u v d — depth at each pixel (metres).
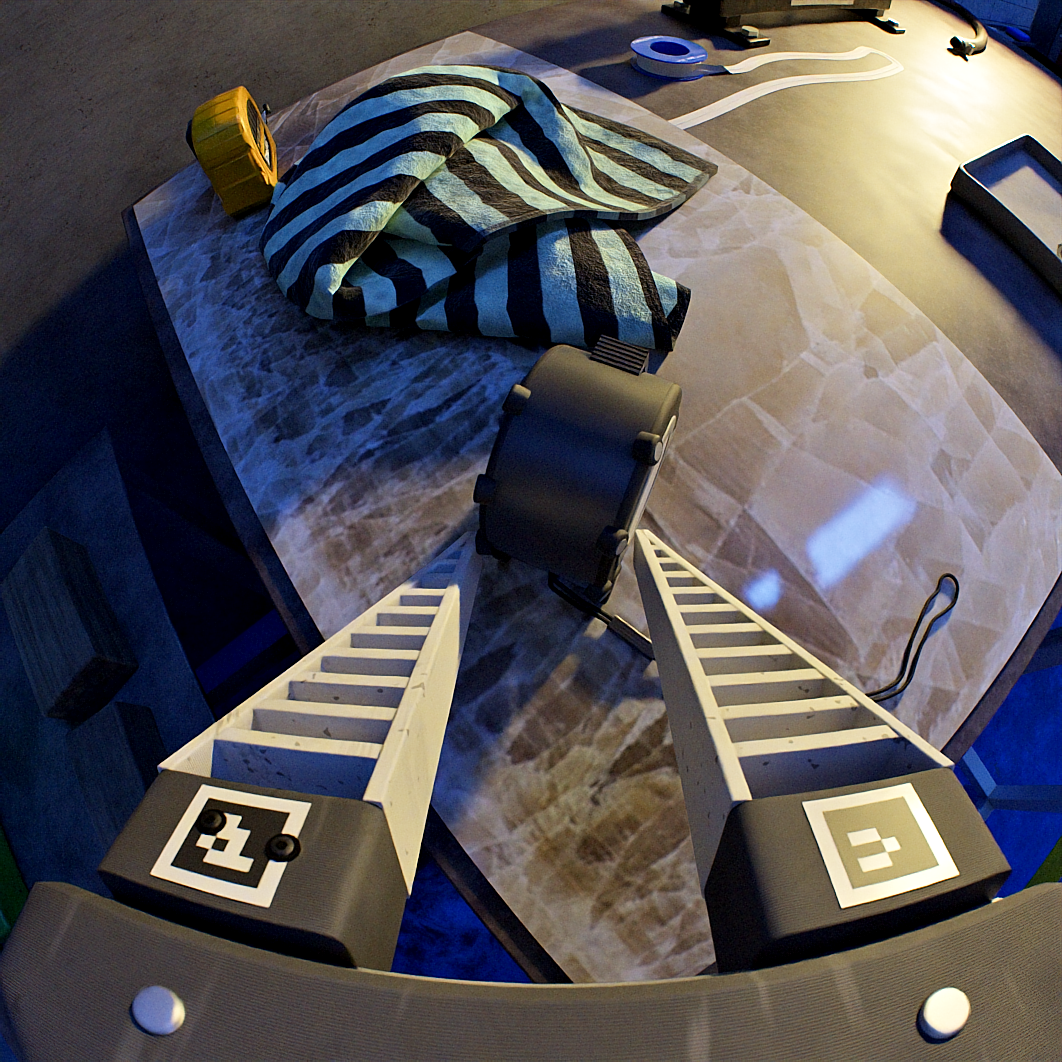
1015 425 0.200
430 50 0.337
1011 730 0.879
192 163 0.318
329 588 0.202
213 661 1.072
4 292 0.299
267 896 0.055
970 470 0.196
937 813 0.059
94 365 0.424
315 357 0.236
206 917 0.054
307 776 0.084
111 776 0.271
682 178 0.252
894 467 0.199
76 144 0.257
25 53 0.164
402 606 0.130
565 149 0.241
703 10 0.316
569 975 0.152
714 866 0.073
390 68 0.331
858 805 0.064
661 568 0.151
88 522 0.374
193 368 0.243
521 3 0.373
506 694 0.185
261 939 0.054
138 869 0.055
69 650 0.288
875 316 0.223
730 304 0.228
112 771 0.272
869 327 0.221
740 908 0.059
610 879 0.163
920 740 0.074
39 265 0.309
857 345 0.218
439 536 0.204
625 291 0.212
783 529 0.195
